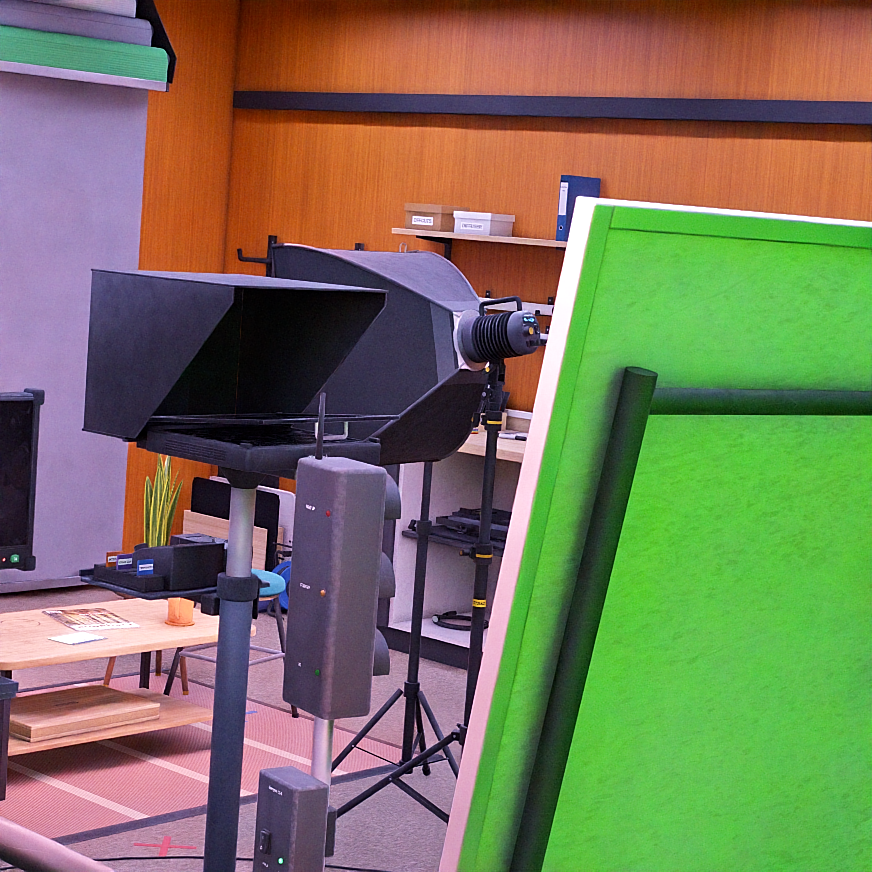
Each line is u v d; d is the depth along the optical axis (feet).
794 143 24.234
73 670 24.114
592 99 26.046
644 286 4.205
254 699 23.280
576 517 4.309
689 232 4.215
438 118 28.144
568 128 26.579
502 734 4.394
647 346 4.265
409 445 17.917
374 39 28.942
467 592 27.472
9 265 27.210
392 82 28.725
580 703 4.379
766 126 24.495
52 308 27.830
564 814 4.589
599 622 4.331
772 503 4.648
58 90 27.440
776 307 4.448
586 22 26.324
